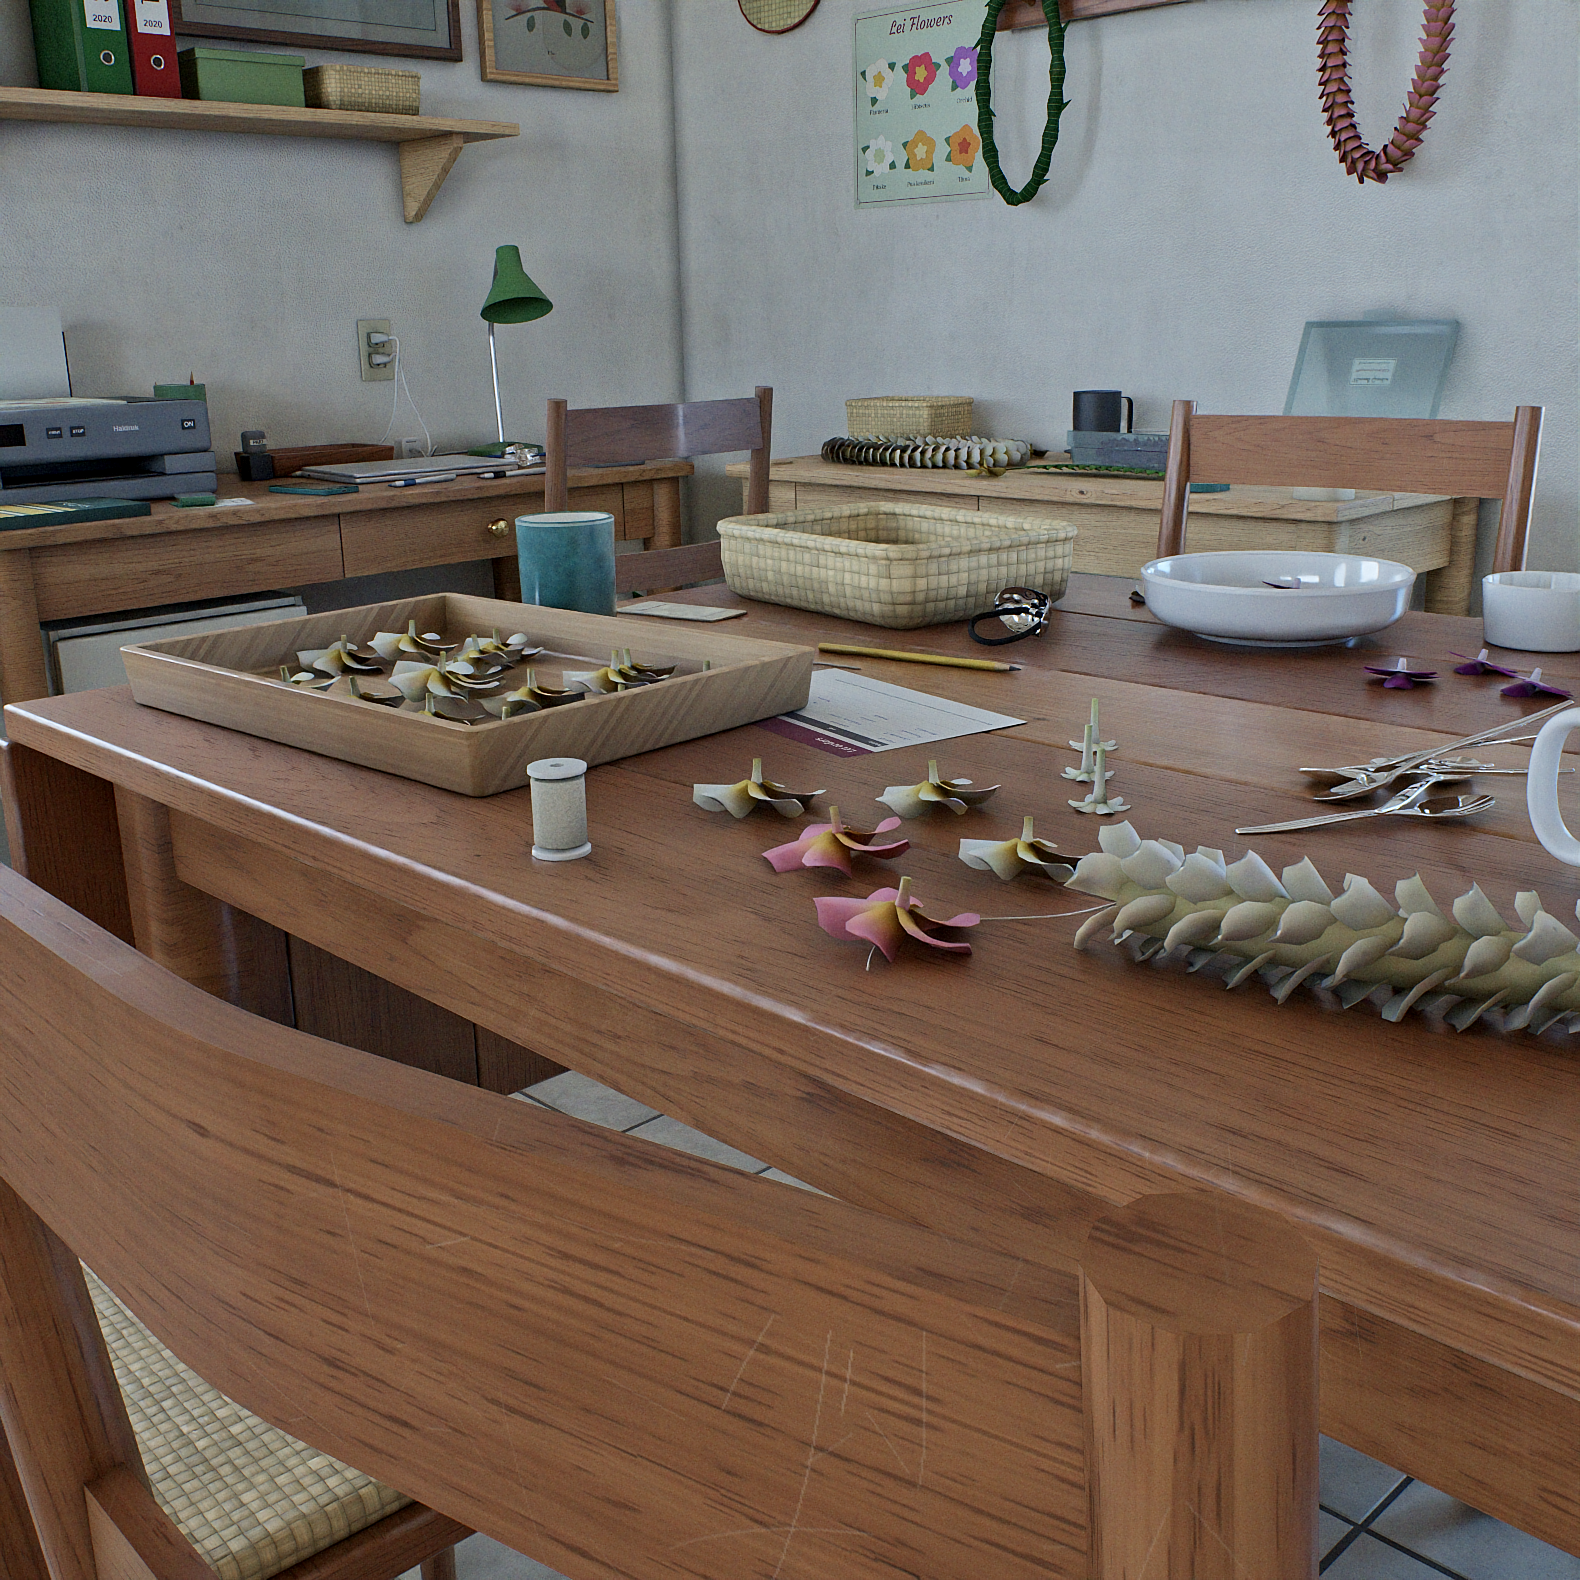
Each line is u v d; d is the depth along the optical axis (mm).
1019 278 3128
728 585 1539
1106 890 670
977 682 1170
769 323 3618
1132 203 2926
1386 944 605
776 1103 746
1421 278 2592
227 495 2694
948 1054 587
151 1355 931
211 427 3087
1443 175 2537
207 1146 288
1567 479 2497
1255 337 2811
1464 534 2542
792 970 665
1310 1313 177
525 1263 247
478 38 3329
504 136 3195
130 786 1039
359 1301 273
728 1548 237
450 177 3340
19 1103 363
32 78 2770
